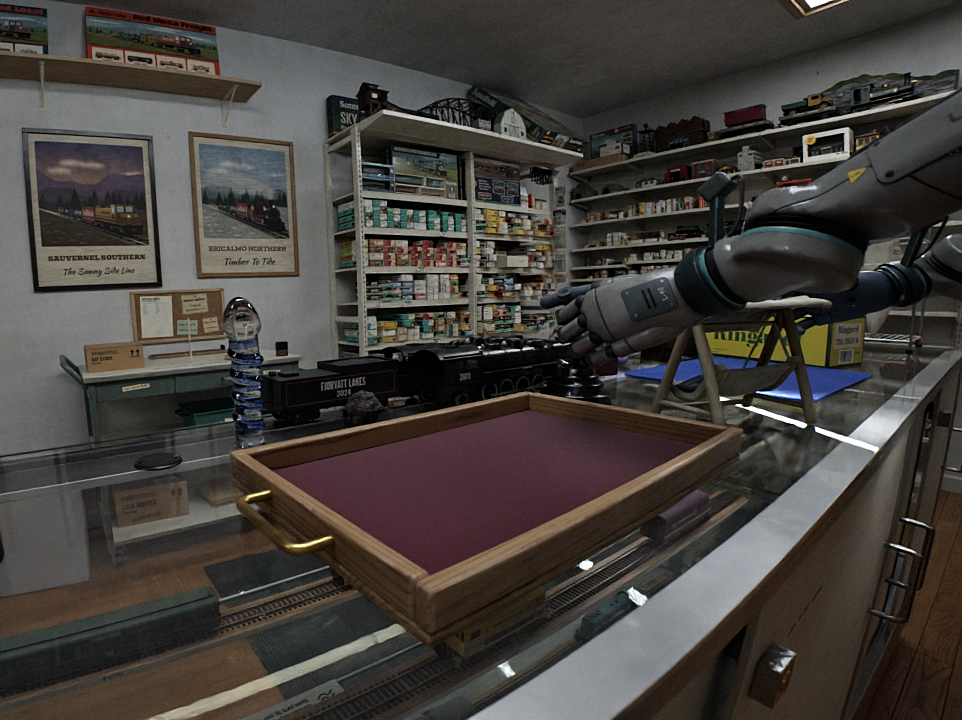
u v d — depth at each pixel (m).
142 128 2.098
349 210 2.395
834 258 0.250
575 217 3.494
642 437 0.447
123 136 2.054
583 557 0.259
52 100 1.925
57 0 1.865
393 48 2.437
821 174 2.171
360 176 2.256
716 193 0.349
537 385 0.709
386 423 0.478
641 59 2.414
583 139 2.620
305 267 2.532
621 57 2.414
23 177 1.919
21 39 1.773
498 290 2.773
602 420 0.498
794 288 0.291
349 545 0.255
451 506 0.329
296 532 0.312
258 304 2.441
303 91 2.412
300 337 2.566
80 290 2.072
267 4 2.010
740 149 2.521
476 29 2.219
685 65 2.429
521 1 1.951
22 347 1.997
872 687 0.803
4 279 1.937
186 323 2.283
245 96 2.212
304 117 2.431
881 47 1.856
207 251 2.290
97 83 1.973
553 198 2.908
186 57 2.043
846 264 0.249
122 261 2.128
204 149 2.225
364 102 2.157
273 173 2.388
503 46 2.383
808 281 0.279
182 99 2.157
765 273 0.292
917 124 0.203
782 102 2.267
